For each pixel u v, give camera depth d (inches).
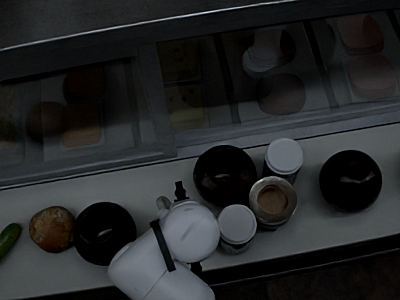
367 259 71.34
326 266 65.75
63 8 28.53
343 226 42.40
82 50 29.42
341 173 38.99
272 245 42.13
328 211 43.00
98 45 29.25
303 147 45.47
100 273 41.95
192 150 45.94
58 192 45.02
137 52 30.78
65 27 27.96
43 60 29.61
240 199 40.75
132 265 24.56
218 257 41.98
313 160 44.92
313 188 43.89
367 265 71.00
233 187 40.16
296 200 39.30
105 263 39.25
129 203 44.27
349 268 71.00
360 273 70.61
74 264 42.36
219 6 27.93
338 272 70.88
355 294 69.49
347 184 38.68
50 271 42.21
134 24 27.78
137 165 45.65
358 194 38.69
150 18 27.85
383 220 42.39
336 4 28.68
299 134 45.99
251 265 43.74
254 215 39.66
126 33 28.26
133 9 28.18
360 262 71.24
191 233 24.87
